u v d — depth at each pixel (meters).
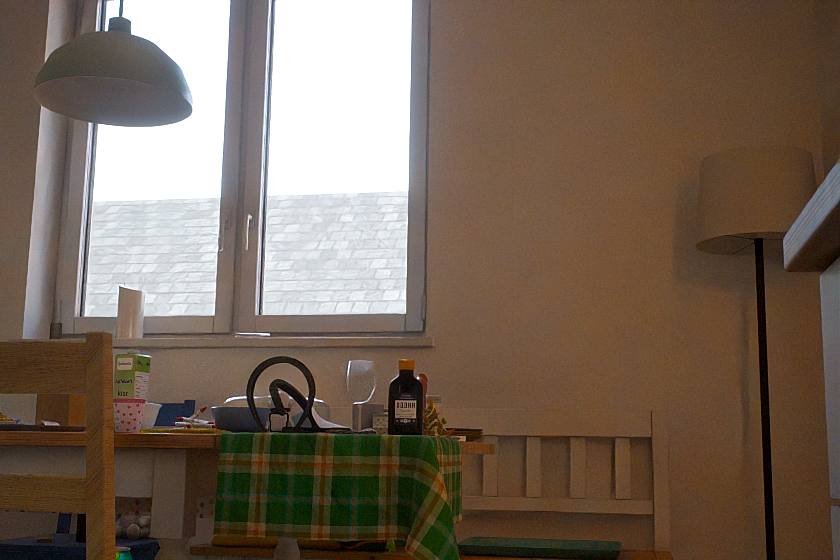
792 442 3.001
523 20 3.380
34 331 3.624
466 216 3.308
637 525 3.048
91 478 1.425
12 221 3.634
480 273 3.268
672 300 3.136
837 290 0.755
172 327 3.612
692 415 3.069
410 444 1.826
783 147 2.782
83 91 2.701
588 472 3.101
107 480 1.429
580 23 3.339
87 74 2.388
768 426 2.795
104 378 1.429
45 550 2.859
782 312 3.066
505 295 3.241
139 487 2.000
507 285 3.245
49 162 3.736
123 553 1.590
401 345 3.241
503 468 3.153
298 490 1.851
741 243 3.056
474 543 3.005
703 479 3.033
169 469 1.985
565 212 3.246
